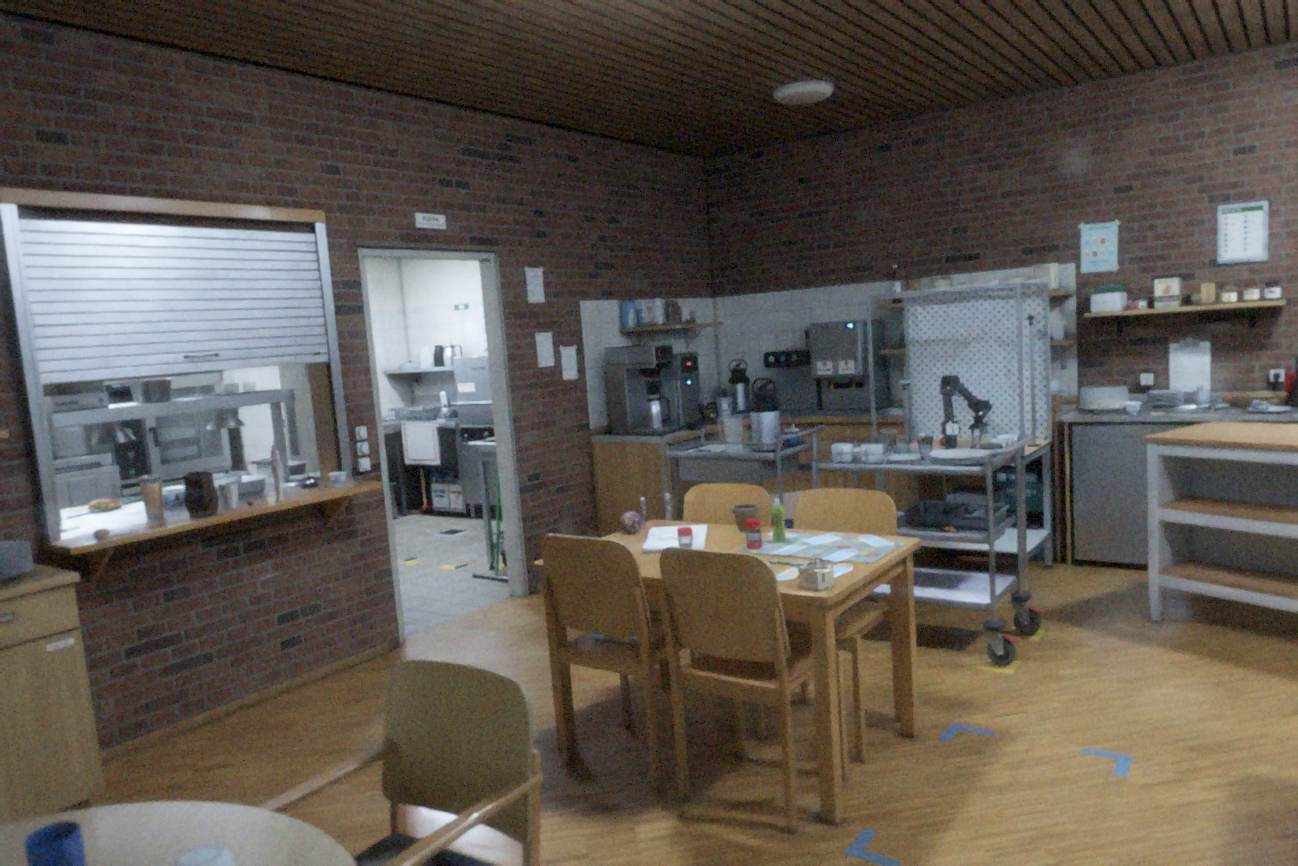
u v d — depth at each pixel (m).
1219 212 5.370
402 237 4.908
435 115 5.084
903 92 5.647
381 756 2.047
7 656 3.012
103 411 3.854
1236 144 5.289
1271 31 4.874
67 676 3.159
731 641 2.845
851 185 6.651
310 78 4.450
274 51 4.065
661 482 5.907
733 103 5.614
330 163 4.550
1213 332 5.483
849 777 3.152
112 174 3.719
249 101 4.196
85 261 3.612
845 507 3.644
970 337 5.600
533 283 5.730
